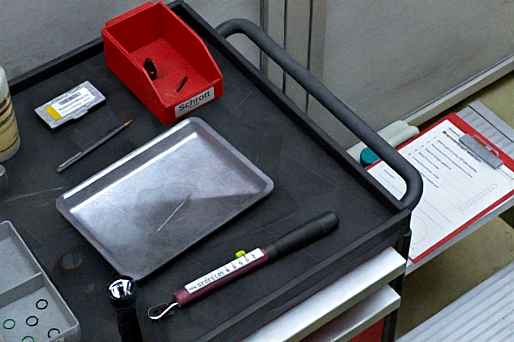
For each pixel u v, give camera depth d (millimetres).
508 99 2984
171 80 1782
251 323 1504
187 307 1518
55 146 1699
